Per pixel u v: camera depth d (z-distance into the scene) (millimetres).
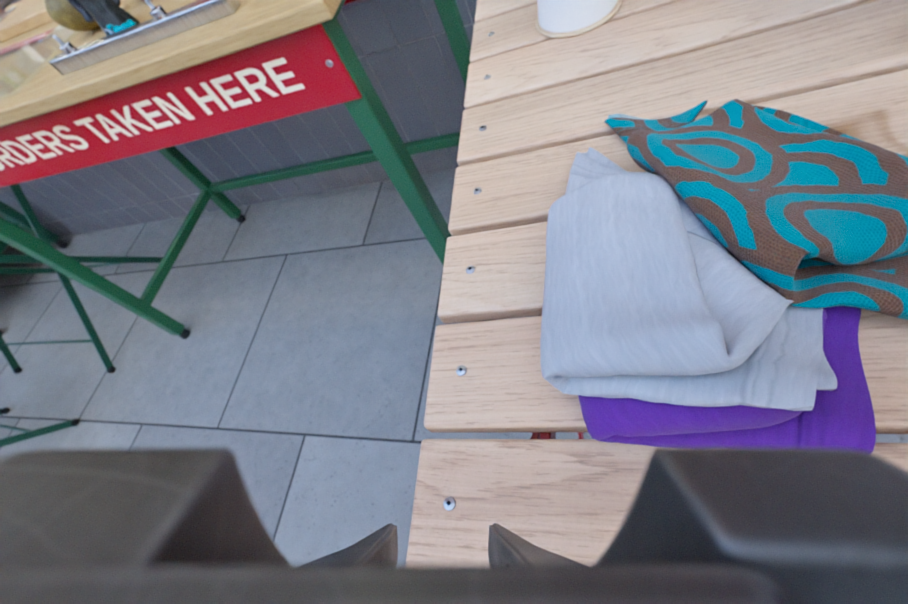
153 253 1900
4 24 992
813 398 167
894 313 206
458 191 372
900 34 303
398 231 1447
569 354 214
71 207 2051
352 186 1657
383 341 1236
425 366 1148
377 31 1156
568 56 416
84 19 738
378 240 1457
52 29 873
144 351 1575
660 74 362
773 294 205
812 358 186
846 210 223
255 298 1518
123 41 624
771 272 209
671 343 187
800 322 209
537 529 223
